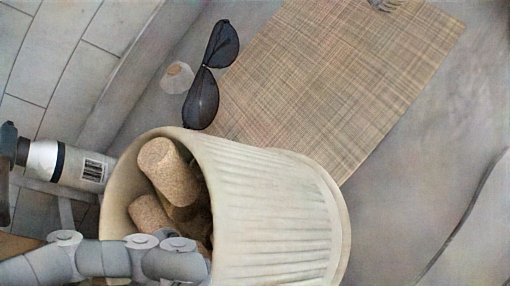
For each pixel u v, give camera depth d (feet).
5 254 1.172
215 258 0.431
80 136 1.659
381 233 0.739
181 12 1.519
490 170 0.533
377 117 0.833
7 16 1.051
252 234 0.483
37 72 1.360
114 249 0.290
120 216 0.736
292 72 1.072
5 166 0.976
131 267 0.293
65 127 1.681
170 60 1.627
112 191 0.710
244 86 1.200
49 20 1.229
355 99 0.893
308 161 0.835
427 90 0.755
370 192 0.794
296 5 1.149
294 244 0.566
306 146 0.959
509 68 0.584
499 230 0.520
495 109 0.603
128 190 0.747
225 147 0.588
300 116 1.003
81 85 1.583
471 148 0.634
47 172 1.239
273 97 1.095
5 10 1.023
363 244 0.761
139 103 1.715
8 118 1.386
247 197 0.508
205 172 0.491
